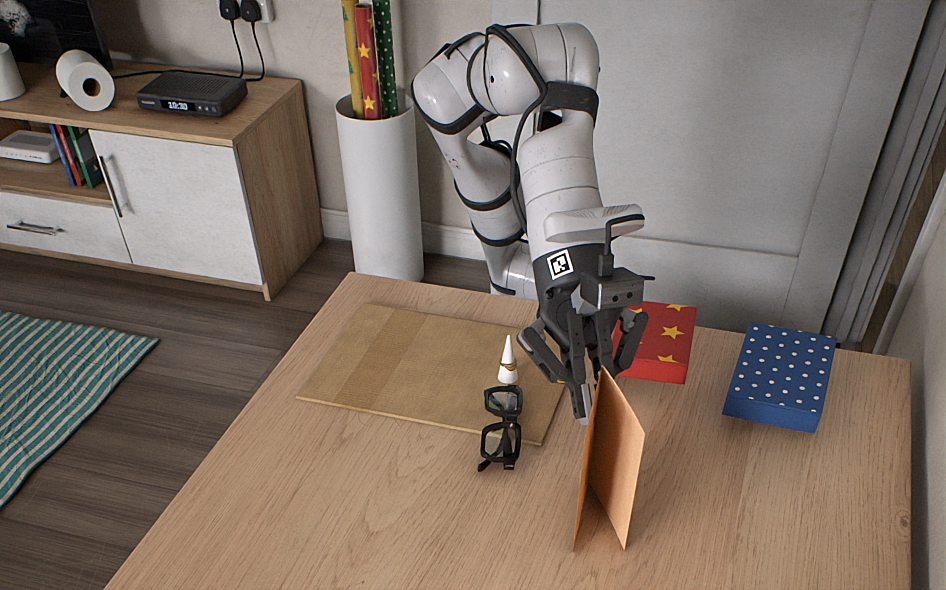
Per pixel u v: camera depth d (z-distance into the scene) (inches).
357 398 40.41
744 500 35.92
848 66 73.11
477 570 33.66
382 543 34.67
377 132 86.31
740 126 78.77
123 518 77.03
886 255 84.78
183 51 96.86
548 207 31.37
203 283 102.01
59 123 89.53
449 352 42.64
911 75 73.39
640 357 38.84
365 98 85.40
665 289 91.90
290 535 35.03
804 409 36.61
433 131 43.56
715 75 76.28
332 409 40.20
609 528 35.00
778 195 82.31
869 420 39.09
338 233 107.37
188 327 96.17
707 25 73.66
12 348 93.45
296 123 95.77
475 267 103.36
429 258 104.86
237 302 99.28
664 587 32.96
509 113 32.23
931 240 47.13
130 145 88.85
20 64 98.81
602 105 80.60
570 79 31.13
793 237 84.83
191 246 95.95
